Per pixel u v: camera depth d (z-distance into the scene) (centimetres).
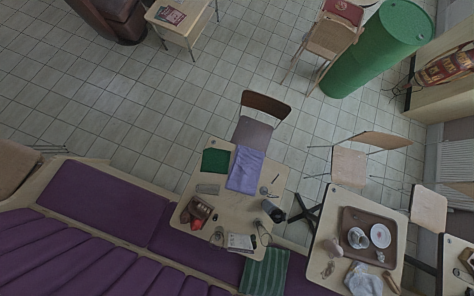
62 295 65.9
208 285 100.5
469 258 93.8
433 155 189.3
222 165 93.7
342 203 97.7
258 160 97.6
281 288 99.2
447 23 234.0
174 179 159.6
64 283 71.5
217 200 90.4
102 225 106.1
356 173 134.3
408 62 231.9
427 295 147.0
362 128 197.0
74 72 175.1
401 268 92.2
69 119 162.7
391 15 122.8
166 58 191.3
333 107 199.8
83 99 169.1
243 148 98.9
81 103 167.8
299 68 208.6
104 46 186.4
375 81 216.9
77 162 114.7
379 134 104.6
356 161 136.9
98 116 166.5
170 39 178.8
